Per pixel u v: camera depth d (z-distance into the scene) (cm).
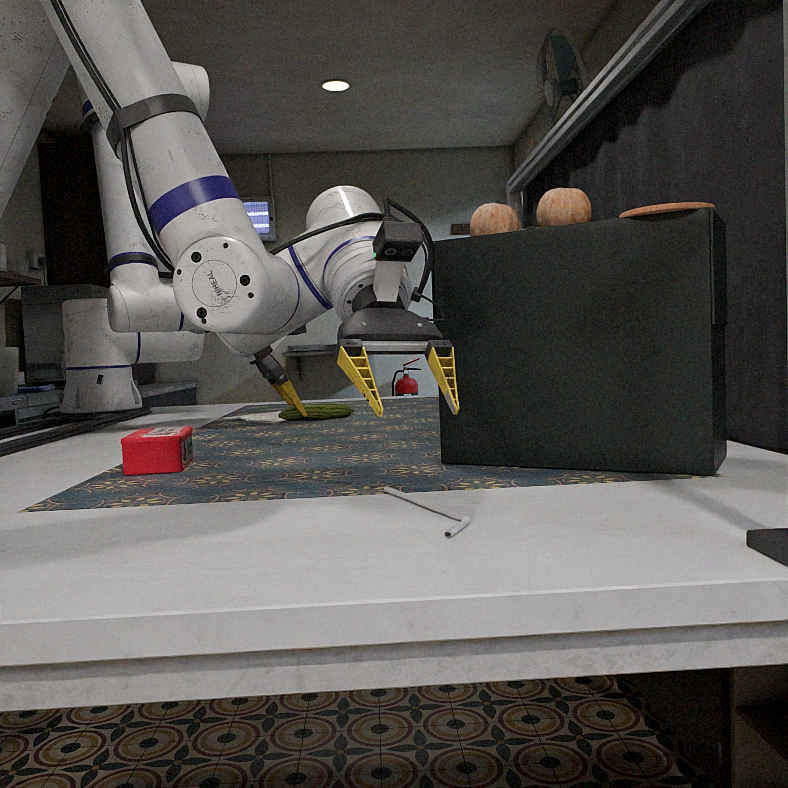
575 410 84.3
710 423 77.2
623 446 81.8
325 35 288.5
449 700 203.8
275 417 168.3
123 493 82.4
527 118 405.9
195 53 300.4
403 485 80.0
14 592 48.4
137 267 151.4
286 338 461.6
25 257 363.8
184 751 183.1
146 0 254.3
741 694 139.1
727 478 76.6
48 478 96.0
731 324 106.2
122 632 43.3
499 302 87.9
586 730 185.0
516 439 88.1
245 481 86.8
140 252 152.9
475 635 44.2
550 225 88.6
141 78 75.2
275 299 78.2
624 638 45.7
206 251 73.7
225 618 43.5
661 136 126.7
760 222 95.9
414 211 460.4
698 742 151.6
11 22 90.5
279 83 337.6
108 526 66.6
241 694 44.8
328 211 90.0
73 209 386.1
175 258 76.5
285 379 151.1
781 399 94.7
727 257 106.3
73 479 94.3
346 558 53.0
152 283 152.5
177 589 47.6
